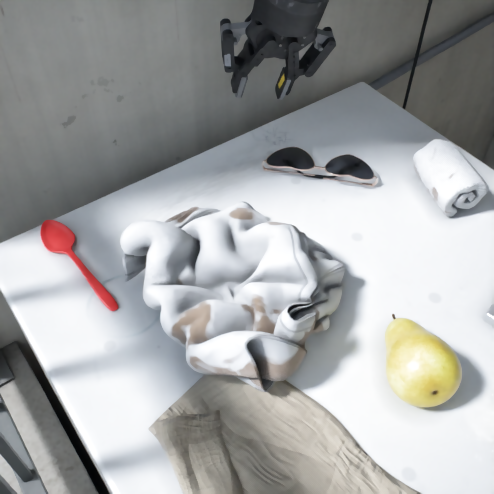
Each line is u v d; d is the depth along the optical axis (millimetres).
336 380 558
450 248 669
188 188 730
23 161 723
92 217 696
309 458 507
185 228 628
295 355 513
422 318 606
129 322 599
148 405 539
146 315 605
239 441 517
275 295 553
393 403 543
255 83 883
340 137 800
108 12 664
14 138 695
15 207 761
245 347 490
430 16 1043
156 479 495
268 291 551
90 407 538
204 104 847
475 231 687
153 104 789
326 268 583
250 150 780
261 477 496
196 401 541
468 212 707
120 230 683
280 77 729
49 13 624
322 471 500
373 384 556
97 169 803
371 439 520
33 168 739
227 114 889
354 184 738
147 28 708
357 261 655
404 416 535
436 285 634
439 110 1288
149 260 578
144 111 788
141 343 583
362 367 567
